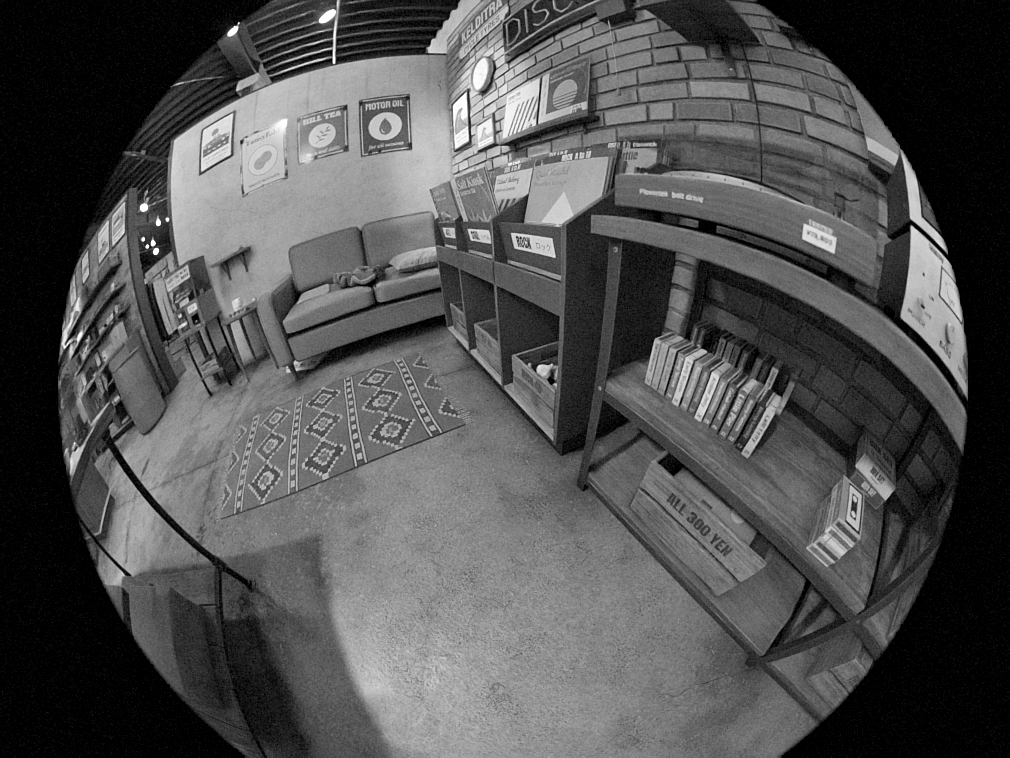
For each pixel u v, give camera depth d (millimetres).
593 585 601
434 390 1318
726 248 261
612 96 589
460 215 1025
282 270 1628
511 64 822
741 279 571
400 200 1859
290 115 935
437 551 700
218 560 387
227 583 447
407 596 582
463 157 1675
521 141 1096
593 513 783
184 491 685
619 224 398
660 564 618
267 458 946
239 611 387
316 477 889
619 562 645
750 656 284
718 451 418
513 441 1046
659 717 256
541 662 444
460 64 1127
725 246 261
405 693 354
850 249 116
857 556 146
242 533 631
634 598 553
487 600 586
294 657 347
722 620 392
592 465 825
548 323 1083
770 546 350
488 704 351
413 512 804
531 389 987
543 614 549
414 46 1217
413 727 272
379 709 297
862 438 275
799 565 231
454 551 702
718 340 552
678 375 504
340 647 422
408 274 1559
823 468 323
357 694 318
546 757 214
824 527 202
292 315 1244
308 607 495
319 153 1291
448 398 1268
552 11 401
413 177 1799
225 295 1397
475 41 862
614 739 233
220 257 1226
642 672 380
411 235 1836
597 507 799
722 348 547
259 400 1320
